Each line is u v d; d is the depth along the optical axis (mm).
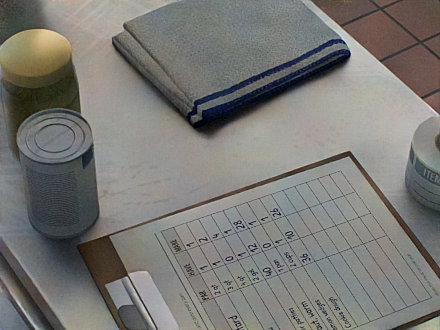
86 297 1124
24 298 1194
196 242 1169
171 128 1286
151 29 1365
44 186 1119
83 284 1135
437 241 1182
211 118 1289
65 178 1111
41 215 1155
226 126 1290
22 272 1159
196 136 1278
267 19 1388
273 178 1233
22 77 1143
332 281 1138
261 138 1279
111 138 1273
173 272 1142
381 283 1138
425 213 1208
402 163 1257
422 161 1181
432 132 1209
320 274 1144
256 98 1314
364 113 1310
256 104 1316
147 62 1333
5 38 1385
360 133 1287
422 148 1192
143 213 1200
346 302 1121
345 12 2854
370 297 1125
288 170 1246
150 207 1206
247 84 1309
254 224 1187
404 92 1335
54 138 1120
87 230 1181
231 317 1106
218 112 1281
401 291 1131
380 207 1206
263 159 1257
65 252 1162
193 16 1384
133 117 1297
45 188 1121
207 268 1146
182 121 1294
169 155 1258
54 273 1143
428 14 2857
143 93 1324
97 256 1155
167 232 1177
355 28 2813
